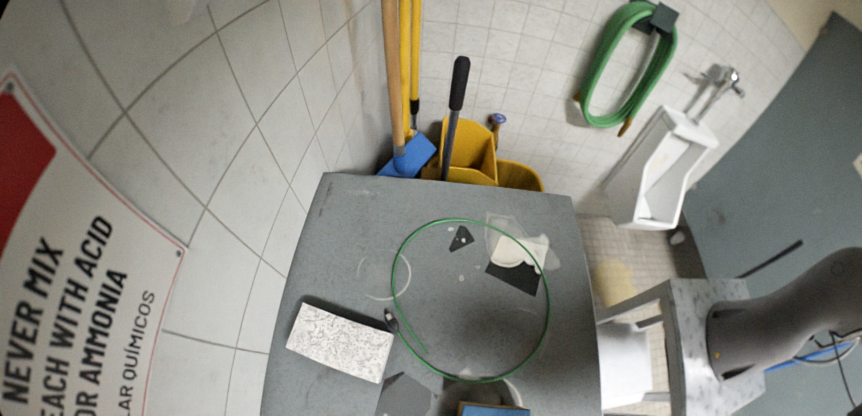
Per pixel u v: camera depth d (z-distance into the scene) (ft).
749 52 1.578
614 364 2.586
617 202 3.758
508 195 1.417
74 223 0.173
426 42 2.499
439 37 2.443
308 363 0.883
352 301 1.045
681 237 4.775
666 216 3.565
